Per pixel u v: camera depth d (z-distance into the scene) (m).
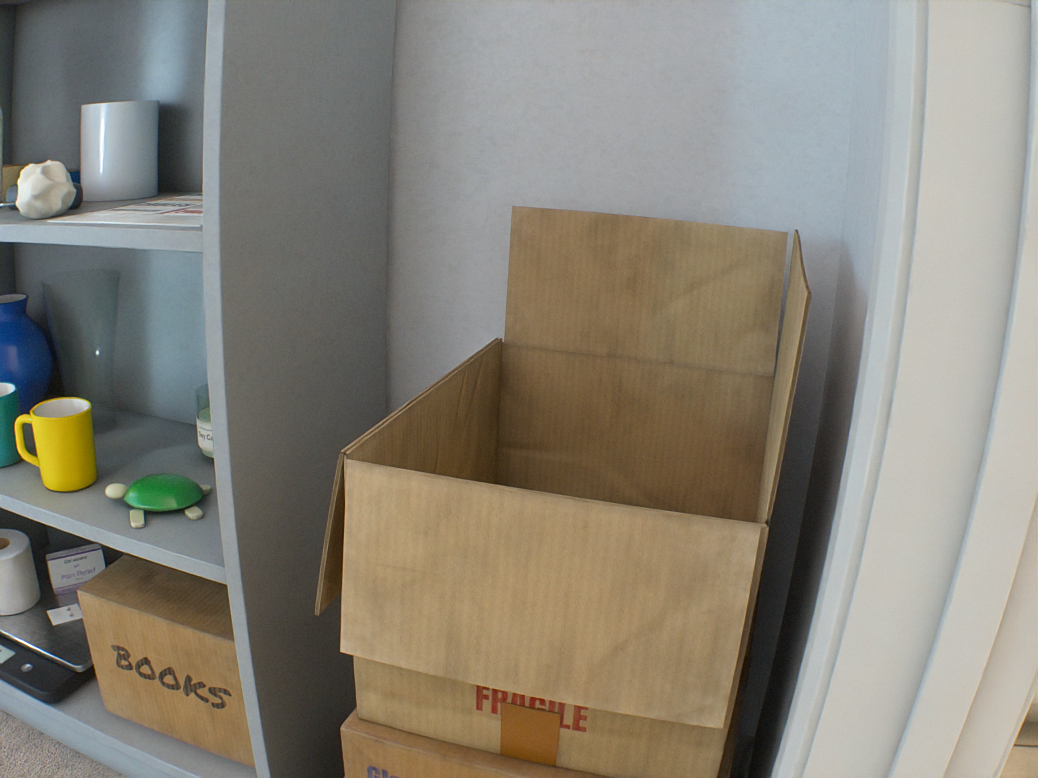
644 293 0.936
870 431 0.407
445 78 1.001
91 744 1.046
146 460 1.074
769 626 1.061
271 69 0.756
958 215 0.360
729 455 0.953
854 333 0.645
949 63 0.342
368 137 0.964
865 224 0.632
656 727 0.636
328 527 0.672
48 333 1.268
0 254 1.222
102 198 1.007
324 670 1.019
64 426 0.935
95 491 0.971
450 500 0.623
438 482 0.625
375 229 1.017
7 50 1.141
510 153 1.003
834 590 0.438
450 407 0.853
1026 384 0.359
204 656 0.953
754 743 1.075
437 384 0.818
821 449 0.860
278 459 0.873
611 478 1.000
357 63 0.909
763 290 0.899
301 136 0.829
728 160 0.931
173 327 1.180
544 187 1.002
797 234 0.826
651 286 0.932
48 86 1.149
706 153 0.937
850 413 0.601
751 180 0.930
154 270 1.165
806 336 0.956
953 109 0.348
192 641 0.951
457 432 0.881
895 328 0.388
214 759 0.993
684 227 0.909
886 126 0.404
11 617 1.155
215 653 0.945
